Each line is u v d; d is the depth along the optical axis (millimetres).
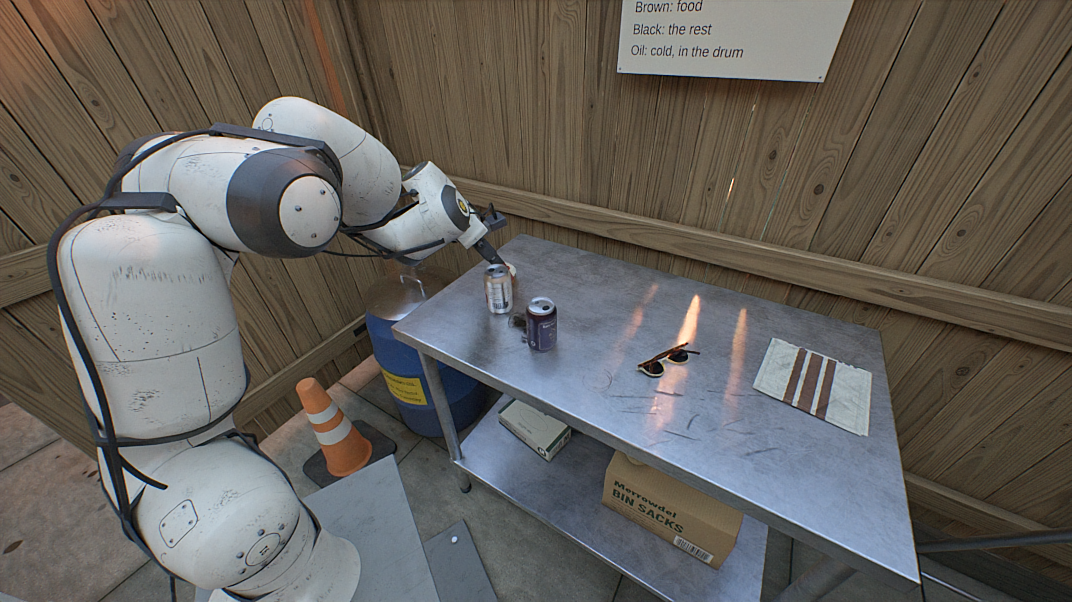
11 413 1706
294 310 1468
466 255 1604
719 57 772
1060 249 693
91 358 296
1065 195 656
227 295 362
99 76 891
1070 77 589
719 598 948
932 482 1053
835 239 870
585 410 697
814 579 628
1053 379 798
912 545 512
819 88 748
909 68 673
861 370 760
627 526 1085
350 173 454
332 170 407
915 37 650
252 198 317
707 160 923
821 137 786
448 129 1293
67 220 289
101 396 304
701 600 945
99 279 284
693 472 600
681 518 949
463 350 828
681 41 791
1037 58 596
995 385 858
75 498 1394
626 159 1026
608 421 677
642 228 1074
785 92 779
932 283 796
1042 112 621
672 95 888
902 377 958
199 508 350
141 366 310
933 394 936
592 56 935
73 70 856
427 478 1432
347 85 1317
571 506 1132
